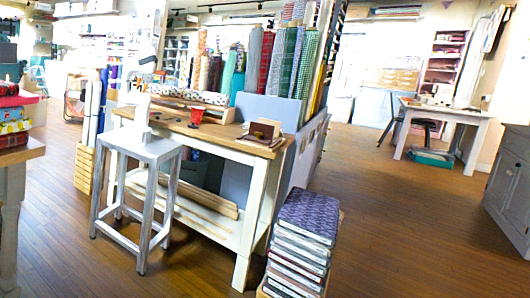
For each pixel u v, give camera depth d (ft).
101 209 6.578
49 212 6.347
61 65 19.877
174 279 4.659
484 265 5.396
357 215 6.921
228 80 7.549
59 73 20.114
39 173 8.259
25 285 4.386
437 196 8.175
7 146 2.852
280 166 5.005
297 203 4.366
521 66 9.661
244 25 22.646
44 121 13.269
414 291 4.681
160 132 5.542
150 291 4.400
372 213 7.052
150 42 14.375
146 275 4.711
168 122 5.376
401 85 15.784
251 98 5.641
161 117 5.758
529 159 6.208
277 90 5.546
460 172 10.164
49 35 28.581
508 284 4.948
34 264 4.816
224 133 4.825
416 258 5.488
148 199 4.487
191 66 8.472
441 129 14.651
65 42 20.897
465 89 13.748
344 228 6.350
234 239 4.739
